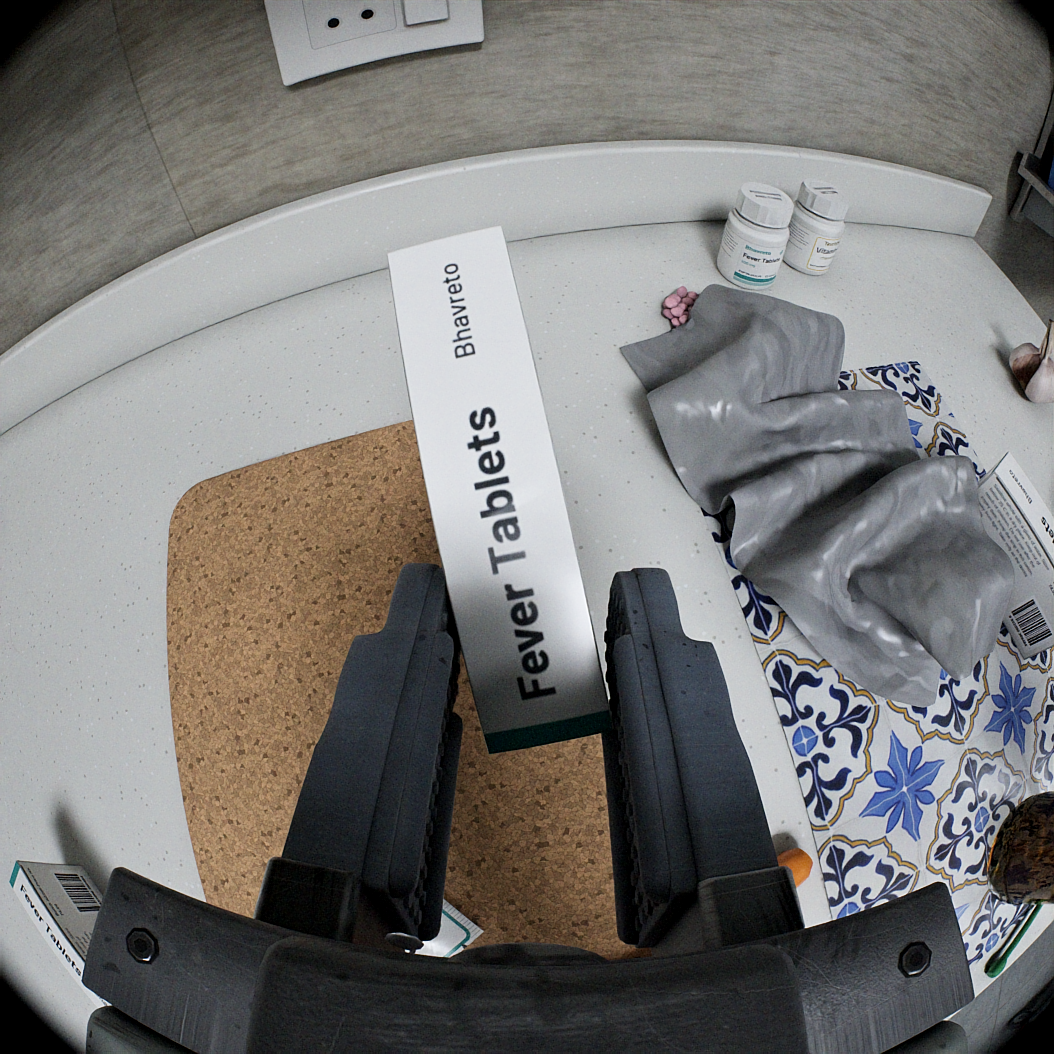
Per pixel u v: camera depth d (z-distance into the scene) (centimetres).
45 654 22.4
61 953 9.6
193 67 17.6
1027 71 18.3
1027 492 19.3
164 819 18.9
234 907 16.9
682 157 31.4
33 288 24.0
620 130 30.7
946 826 17.7
